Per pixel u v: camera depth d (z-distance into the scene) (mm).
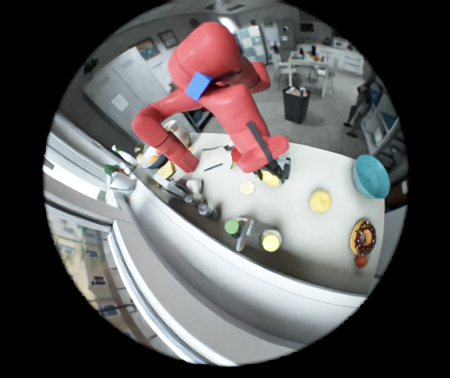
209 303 154
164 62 1409
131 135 1190
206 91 138
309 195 302
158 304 92
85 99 654
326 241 225
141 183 443
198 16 1199
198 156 562
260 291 150
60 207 88
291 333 81
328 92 1611
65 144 288
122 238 177
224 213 379
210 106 145
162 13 619
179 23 1068
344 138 1112
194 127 2137
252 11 1602
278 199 336
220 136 573
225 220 366
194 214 418
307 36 1734
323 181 300
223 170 464
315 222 262
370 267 118
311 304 102
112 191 411
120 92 848
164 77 1570
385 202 551
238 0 841
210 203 416
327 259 201
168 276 163
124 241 173
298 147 387
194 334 65
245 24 2225
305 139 1355
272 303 130
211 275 193
